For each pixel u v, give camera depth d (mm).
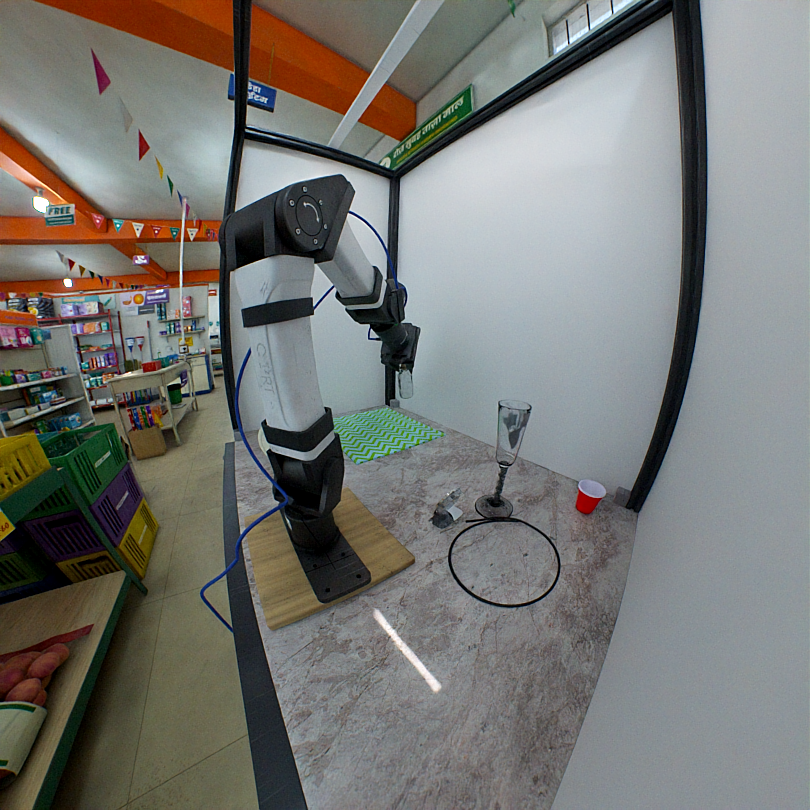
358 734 89
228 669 399
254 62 600
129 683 263
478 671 137
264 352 188
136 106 681
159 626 437
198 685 330
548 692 108
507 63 641
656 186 200
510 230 451
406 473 497
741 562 51
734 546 59
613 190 254
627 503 322
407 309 807
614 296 319
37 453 276
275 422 220
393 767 71
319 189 153
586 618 165
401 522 356
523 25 490
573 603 187
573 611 178
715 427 120
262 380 202
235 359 586
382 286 355
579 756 60
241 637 147
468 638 171
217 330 6962
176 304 3270
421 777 66
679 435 218
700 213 158
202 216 2491
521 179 382
